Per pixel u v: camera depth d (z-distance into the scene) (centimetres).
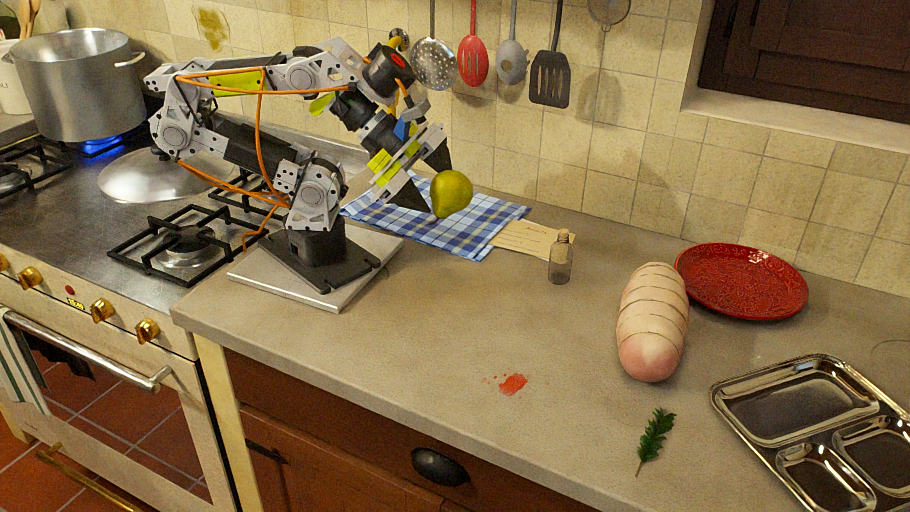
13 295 143.7
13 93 171.7
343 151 156.3
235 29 156.4
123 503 164.8
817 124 112.3
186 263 127.3
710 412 92.5
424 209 104.8
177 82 98.9
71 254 130.0
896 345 104.2
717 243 122.7
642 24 112.3
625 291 104.8
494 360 100.6
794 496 81.4
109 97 160.1
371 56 98.3
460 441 90.5
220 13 156.2
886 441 88.5
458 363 100.0
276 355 101.9
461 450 96.5
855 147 106.2
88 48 173.6
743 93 122.4
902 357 102.0
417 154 107.0
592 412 92.3
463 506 106.8
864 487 81.4
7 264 136.9
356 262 117.0
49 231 136.7
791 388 96.2
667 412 92.5
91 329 133.4
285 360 101.4
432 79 128.5
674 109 116.9
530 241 126.7
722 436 89.1
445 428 90.7
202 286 115.1
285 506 134.8
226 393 122.2
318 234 112.7
